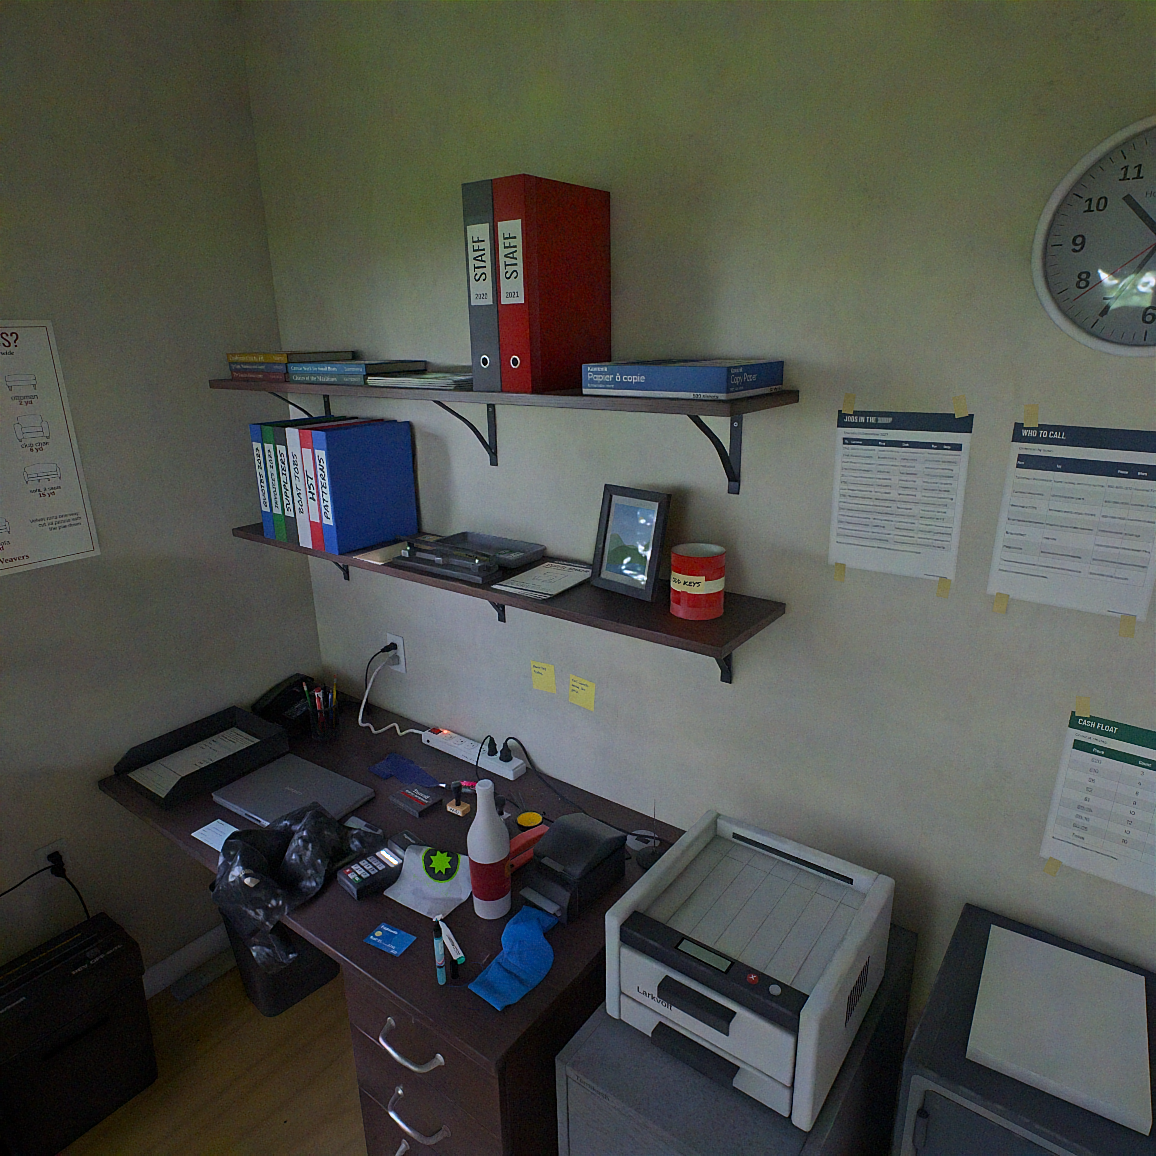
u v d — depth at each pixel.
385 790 1.968
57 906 2.025
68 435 1.863
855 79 1.213
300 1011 2.213
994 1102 1.060
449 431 1.940
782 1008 1.100
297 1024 2.171
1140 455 1.116
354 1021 1.528
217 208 2.056
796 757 1.580
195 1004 2.242
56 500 1.865
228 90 2.029
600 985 1.495
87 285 1.846
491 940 1.477
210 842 1.777
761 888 1.371
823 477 1.401
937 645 1.355
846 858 1.569
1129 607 1.170
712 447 1.518
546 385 1.442
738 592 1.564
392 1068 1.481
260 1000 2.169
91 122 1.798
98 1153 1.838
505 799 1.767
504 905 1.530
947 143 1.161
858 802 1.522
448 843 1.759
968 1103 1.079
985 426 1.225
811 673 1.513
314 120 1.951
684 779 1.769
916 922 1.512
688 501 1.581
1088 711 1.238
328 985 2.299
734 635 1.350
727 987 1.150
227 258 2.099
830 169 1.267
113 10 1.796
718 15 1.311
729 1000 1.158
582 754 1.945
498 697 2.081
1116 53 1.024
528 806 1.891
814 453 1.400
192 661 2.208
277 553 2.367
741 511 1.516
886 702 1.436
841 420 1.356
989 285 1.175
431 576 1.706
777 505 1.468
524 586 1.595
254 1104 1.948
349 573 2.346
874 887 1.315
